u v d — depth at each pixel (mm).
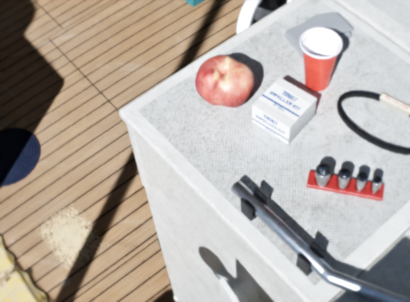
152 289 1907
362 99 1063
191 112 1068
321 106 1059
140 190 2116
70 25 2612
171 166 1015
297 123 998
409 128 1022
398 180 966
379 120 1035
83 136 2263
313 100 1009
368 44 1138
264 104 1010
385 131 1022
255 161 1003
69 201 2107
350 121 1024
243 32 1174
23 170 2187
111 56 2487
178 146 1028
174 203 1142
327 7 1201
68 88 2403
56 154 2224
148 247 1991
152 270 1944
